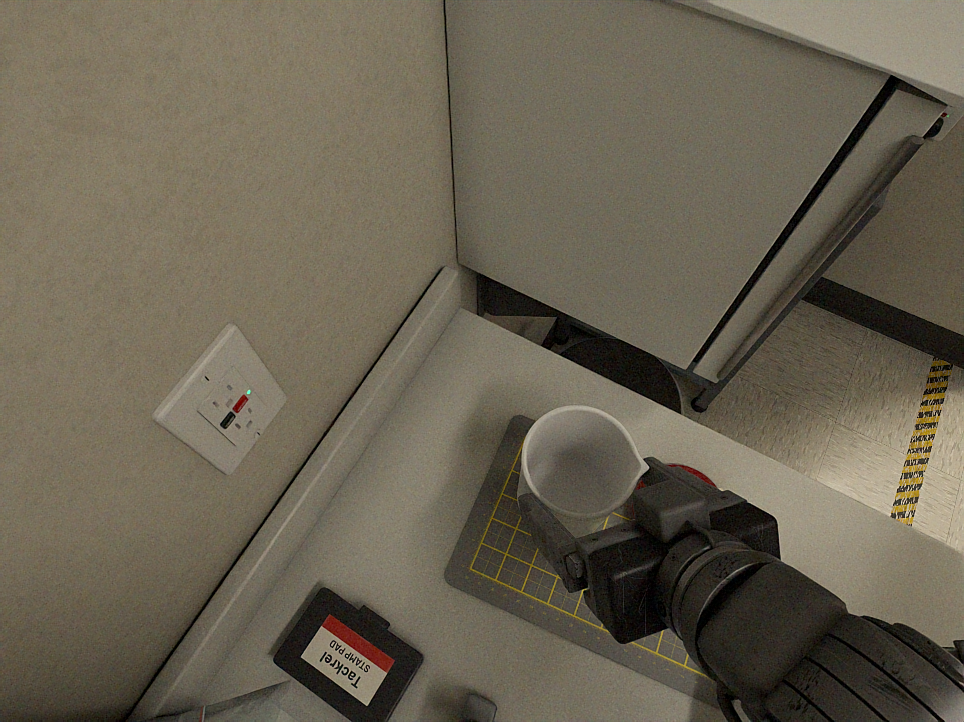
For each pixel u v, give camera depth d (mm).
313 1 317
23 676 353
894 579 584
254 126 320
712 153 416
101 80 236
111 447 333
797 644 272
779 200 419
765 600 292
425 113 478
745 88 368
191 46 265
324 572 588
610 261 562
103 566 373
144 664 474
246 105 308
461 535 600
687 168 436
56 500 314
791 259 456
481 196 581
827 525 605
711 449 639
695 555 340
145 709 478
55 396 284
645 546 367
